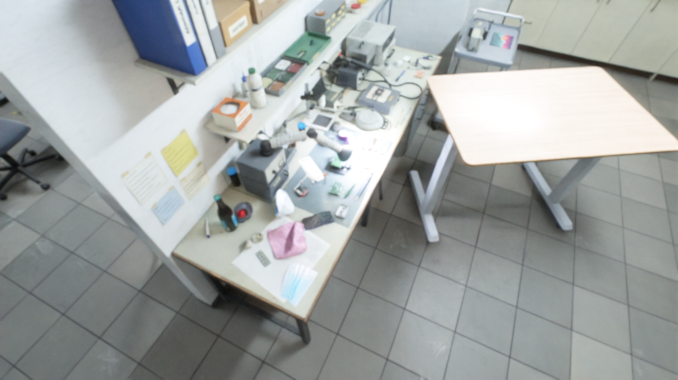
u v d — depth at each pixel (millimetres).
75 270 2355
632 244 2484
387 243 2489
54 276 2328
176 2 876
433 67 2553
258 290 1469
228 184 1839
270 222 1687
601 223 2597
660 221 2609
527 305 2203
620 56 3717
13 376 1947
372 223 2597
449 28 3067
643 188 2812
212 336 2083
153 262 2393
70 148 999
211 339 2072
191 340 2068
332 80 2447
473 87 2060
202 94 1419
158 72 1062
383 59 2531
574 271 2352
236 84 1602
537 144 1750
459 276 2328
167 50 1001
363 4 2173
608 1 3398
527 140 1769
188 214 1613
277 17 1284
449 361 1996
